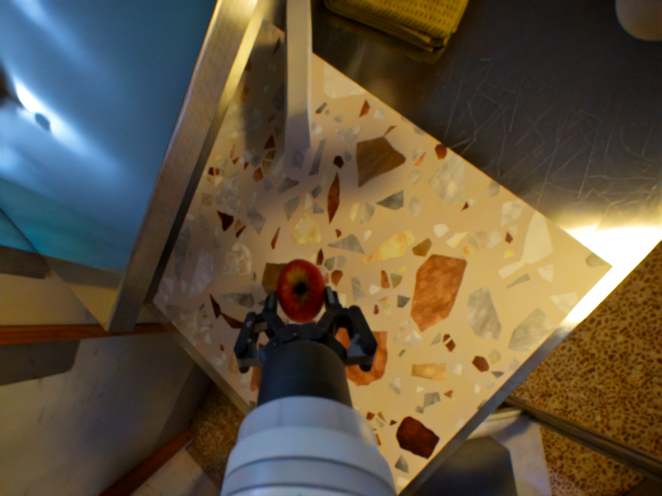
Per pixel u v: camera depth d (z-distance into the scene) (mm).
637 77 213
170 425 1226
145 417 917
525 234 249
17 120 250
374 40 273
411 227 281
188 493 1286
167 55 187
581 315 244
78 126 224
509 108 243
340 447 85
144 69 195
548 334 252
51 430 531
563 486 961
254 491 80
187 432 1511
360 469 82
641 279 823
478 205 258
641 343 842
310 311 240
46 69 229
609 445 609
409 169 274
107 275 235
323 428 89
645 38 130
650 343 834
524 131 241
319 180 307
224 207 354
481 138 253
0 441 437
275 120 316
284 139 315
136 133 204
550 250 244
